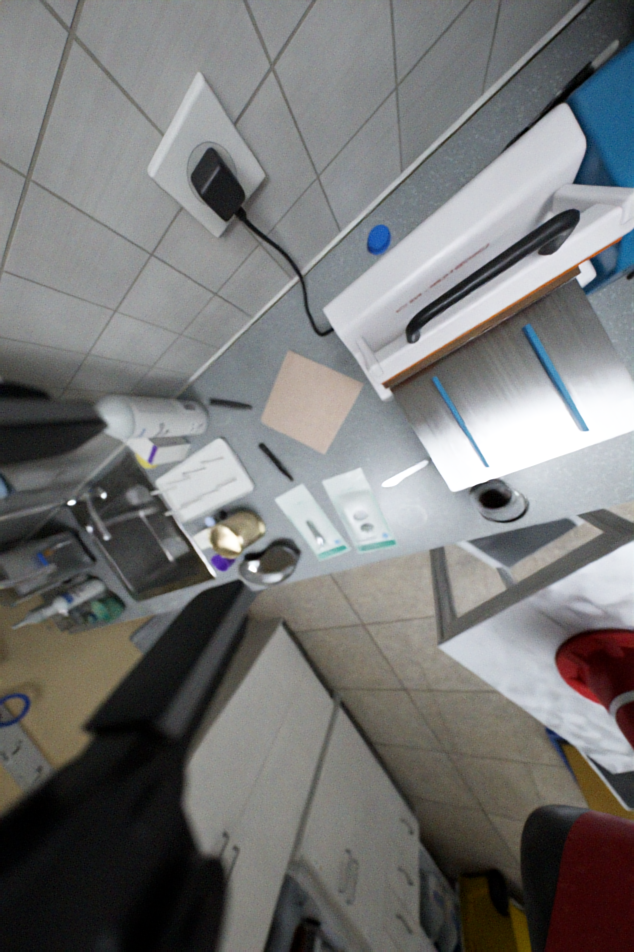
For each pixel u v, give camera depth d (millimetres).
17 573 812
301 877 1230
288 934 1157
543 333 279
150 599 927
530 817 273
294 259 380
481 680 1533
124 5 150
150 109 190
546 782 1584
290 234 338
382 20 200
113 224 244
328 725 1853
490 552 1050
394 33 210
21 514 654
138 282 306
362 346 299
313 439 492
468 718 1655
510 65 270
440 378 327
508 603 490
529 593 467
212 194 232
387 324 321
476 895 2029
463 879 2139
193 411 530
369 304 288
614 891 204
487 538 1038
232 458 579
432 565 870
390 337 337
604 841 230
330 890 1323
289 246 355
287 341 456
